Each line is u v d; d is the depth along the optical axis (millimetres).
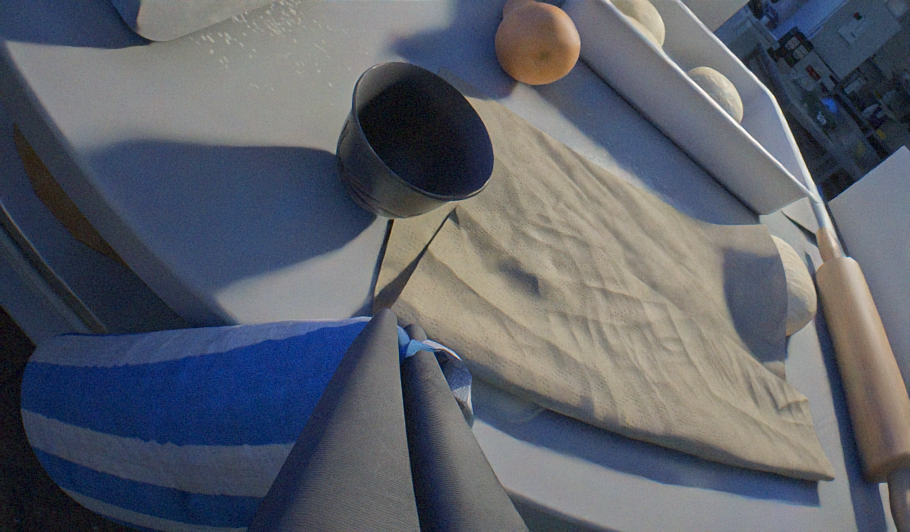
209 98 179
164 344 105
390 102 228
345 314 162
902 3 4319
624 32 503
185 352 98
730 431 237
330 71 253
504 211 277
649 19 674
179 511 87
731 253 419
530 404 188
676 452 215
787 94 2250
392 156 234
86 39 141
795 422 298
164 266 120
